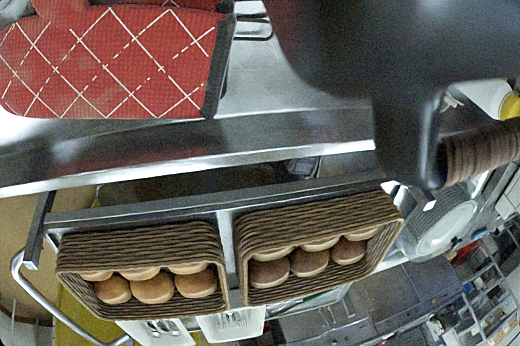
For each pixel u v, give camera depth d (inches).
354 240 20.83
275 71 14.45
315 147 14.28
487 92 12.84
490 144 2.36
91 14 8.43
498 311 101.74
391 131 2.16
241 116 15.62
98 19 8.70
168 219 16.50
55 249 15.65
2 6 6.25
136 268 14.69
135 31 9.60
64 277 14.74
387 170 2.52
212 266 21.48
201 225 17.54
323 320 90.00
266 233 17.07
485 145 2.37
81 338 27.73
